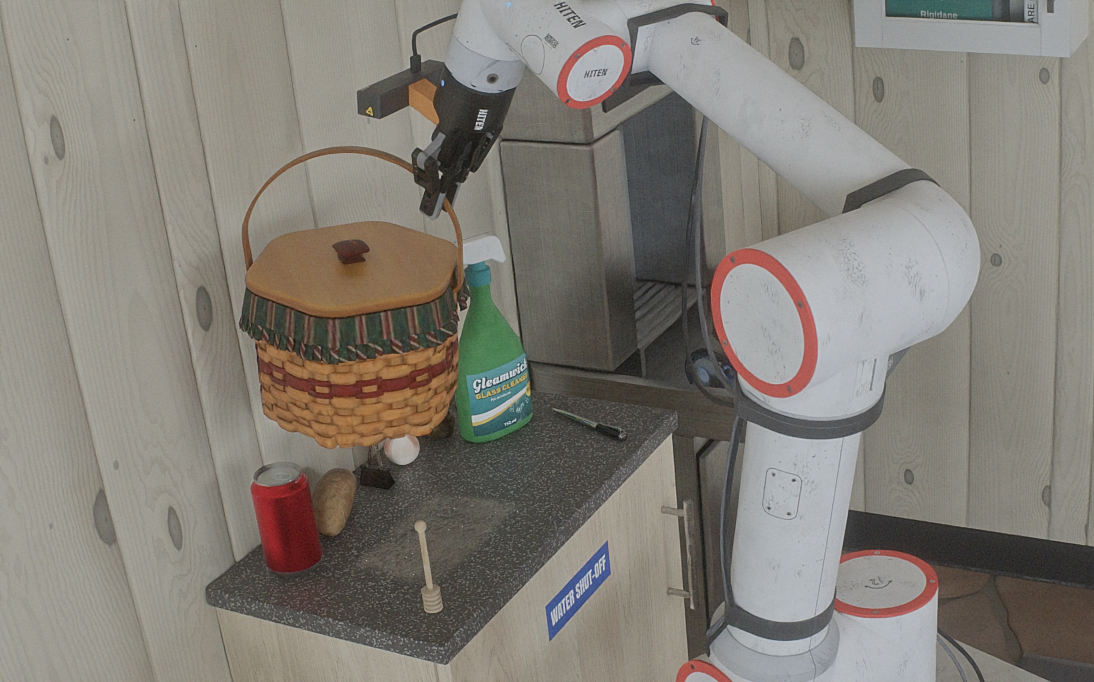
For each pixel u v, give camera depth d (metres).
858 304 1.152
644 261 2.615
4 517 1.500
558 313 2.312
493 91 1.551
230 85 1.729
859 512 3.334
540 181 2.235
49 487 1.551
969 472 3.178
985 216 2.942
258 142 1.784
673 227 2.563
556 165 2.212
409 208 2.070
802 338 1.143
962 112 2.881
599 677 1.984
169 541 1.723
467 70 1.527
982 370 3.071
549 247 2.273
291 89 1.825
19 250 1.482
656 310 2.511
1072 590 3.142
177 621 1.747
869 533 3.342
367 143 1.971
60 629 1.582
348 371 1.625
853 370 1.178
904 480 3.255
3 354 1.479
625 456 1.984
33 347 1.513
